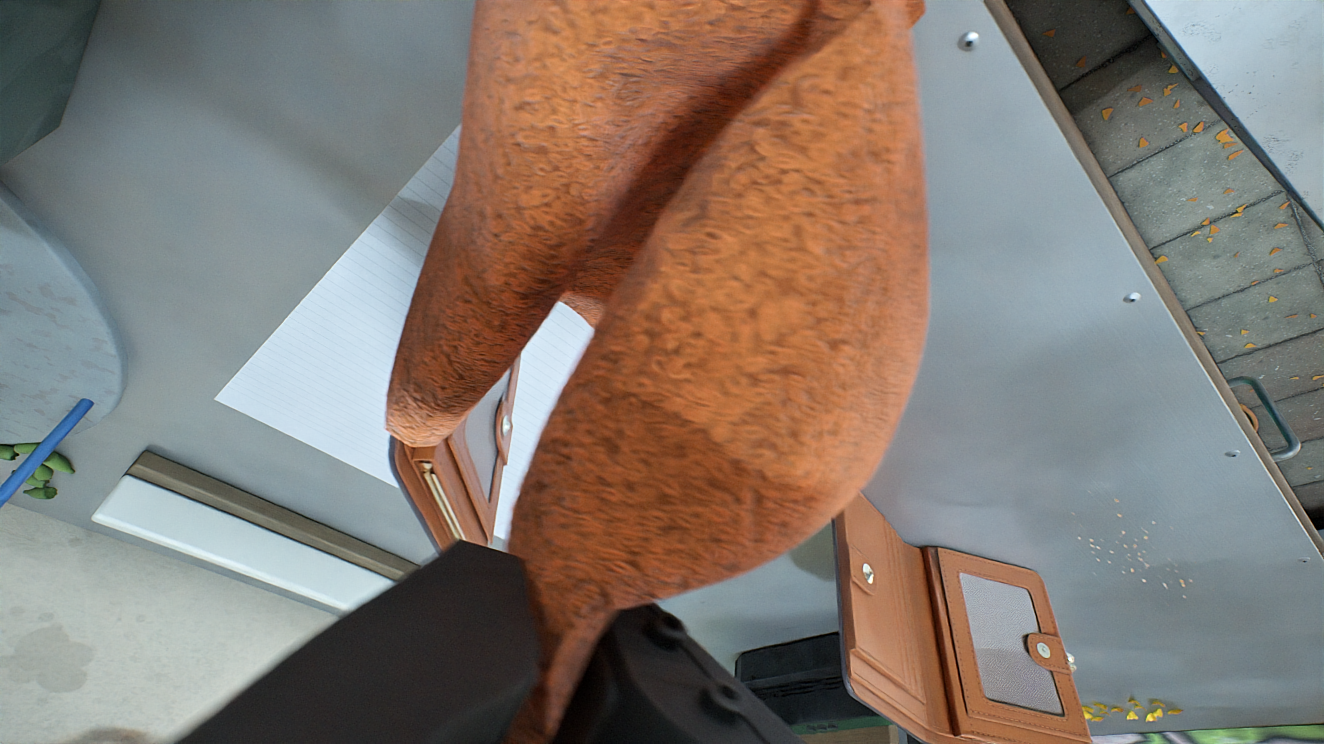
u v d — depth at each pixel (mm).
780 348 80
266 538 463
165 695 527
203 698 542
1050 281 252
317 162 246
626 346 82
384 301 298
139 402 383
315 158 245
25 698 477
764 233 78
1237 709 565
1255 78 523
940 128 212
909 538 409
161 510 428
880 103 80
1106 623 470
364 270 285
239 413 382
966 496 368
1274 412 732
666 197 150
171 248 288
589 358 87
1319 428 1521
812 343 81
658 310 81
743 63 101
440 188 249
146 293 311
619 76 101
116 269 301
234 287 302
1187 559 393
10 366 357
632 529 77
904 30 80
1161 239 1194
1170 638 477
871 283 86
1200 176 1098
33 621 494
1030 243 240
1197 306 1298
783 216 78
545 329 301
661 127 118
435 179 246
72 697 492
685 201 83
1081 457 331
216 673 554
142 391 375
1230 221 1154
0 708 467
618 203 126
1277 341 1344
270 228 273
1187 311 1310
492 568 77
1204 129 1040
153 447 422
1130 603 443
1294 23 493
